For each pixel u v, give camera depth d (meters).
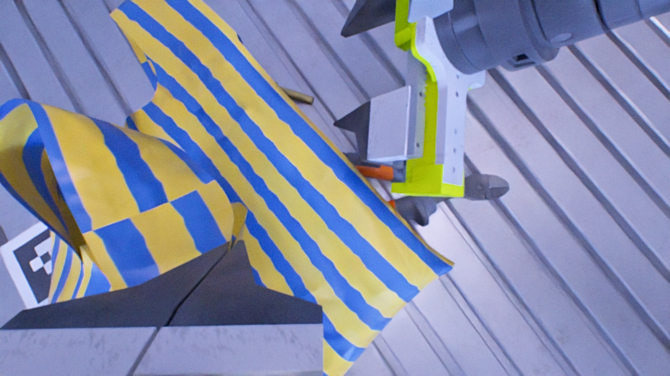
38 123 0.122
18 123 0.140
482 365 0.233
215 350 0.061
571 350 0.233
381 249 0.195
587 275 0.242
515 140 0.261
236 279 0.090
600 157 0.257
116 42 0.287
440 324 0.239
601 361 0.231
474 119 0.265
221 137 0.248
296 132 0.213
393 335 0.238
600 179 0.254
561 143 0.260
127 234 0.129
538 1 0.107
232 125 0.237
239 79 0.231
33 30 0.300
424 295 0.243
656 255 0.244
